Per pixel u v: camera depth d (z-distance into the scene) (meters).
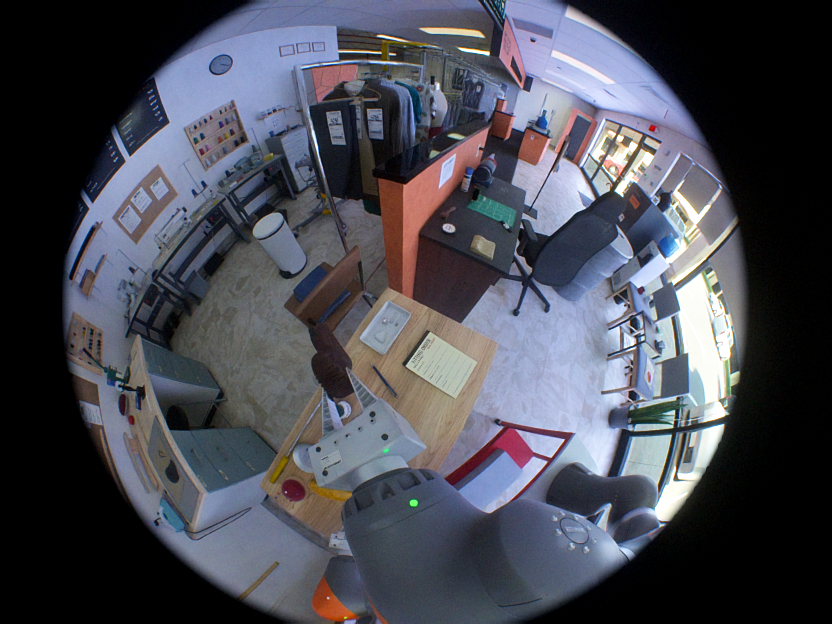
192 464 0.335
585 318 1.612
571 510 0.258
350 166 0.685
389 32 1.270
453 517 0.074
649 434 0.593
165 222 1.007
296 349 1.450
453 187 1.093
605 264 1.124
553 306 1.671
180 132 0.567
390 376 0.576
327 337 0.295
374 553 0.051
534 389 1.319
